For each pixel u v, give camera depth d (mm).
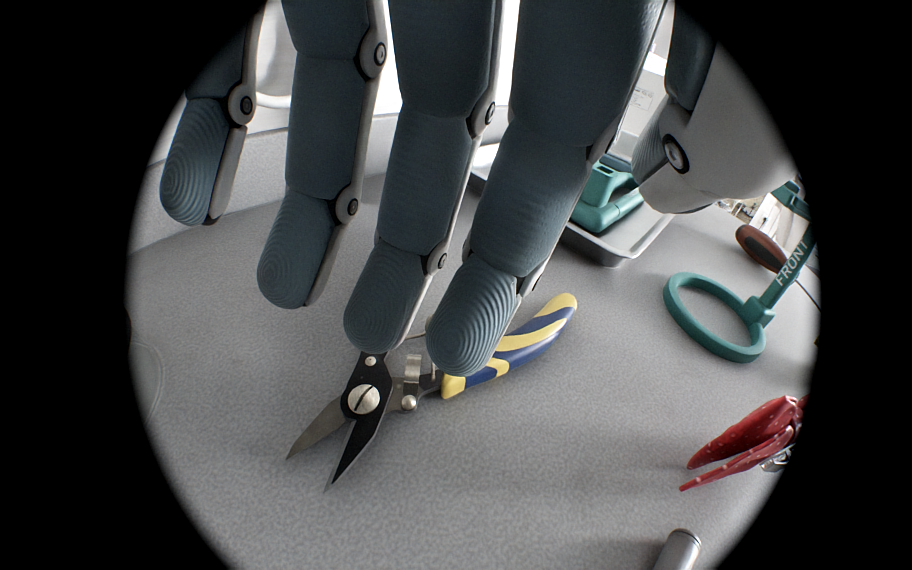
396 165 55
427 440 112
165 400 101
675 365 158
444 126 51
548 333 143
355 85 50
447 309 55
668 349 166
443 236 62
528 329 142
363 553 84
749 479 115
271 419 107
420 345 142
